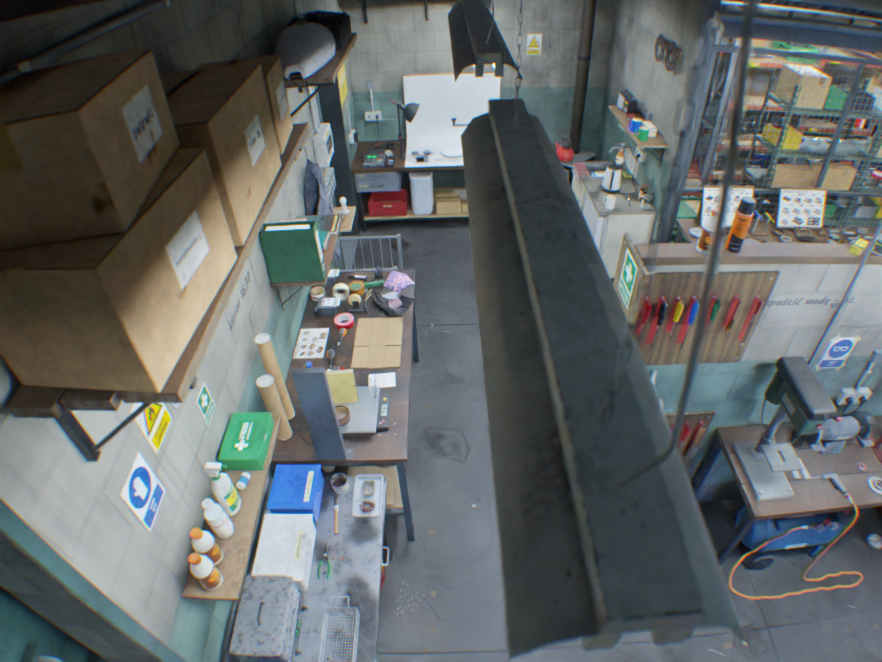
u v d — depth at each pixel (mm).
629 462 530
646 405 643
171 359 1038
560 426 596
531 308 773
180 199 1051
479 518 3307
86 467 1270
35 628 1346
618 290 2317
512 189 970
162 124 1043
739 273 2084
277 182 1659
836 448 2580
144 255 936
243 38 2396
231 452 2062
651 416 631
